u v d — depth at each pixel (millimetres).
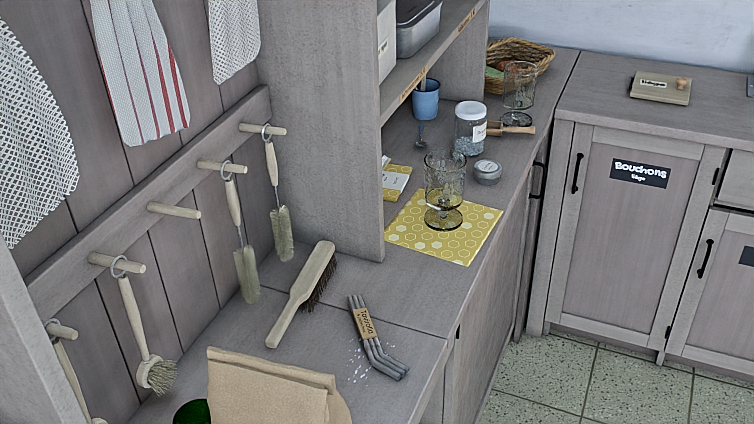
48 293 841
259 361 782
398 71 1339
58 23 792
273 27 1144
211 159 1102
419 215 1479
